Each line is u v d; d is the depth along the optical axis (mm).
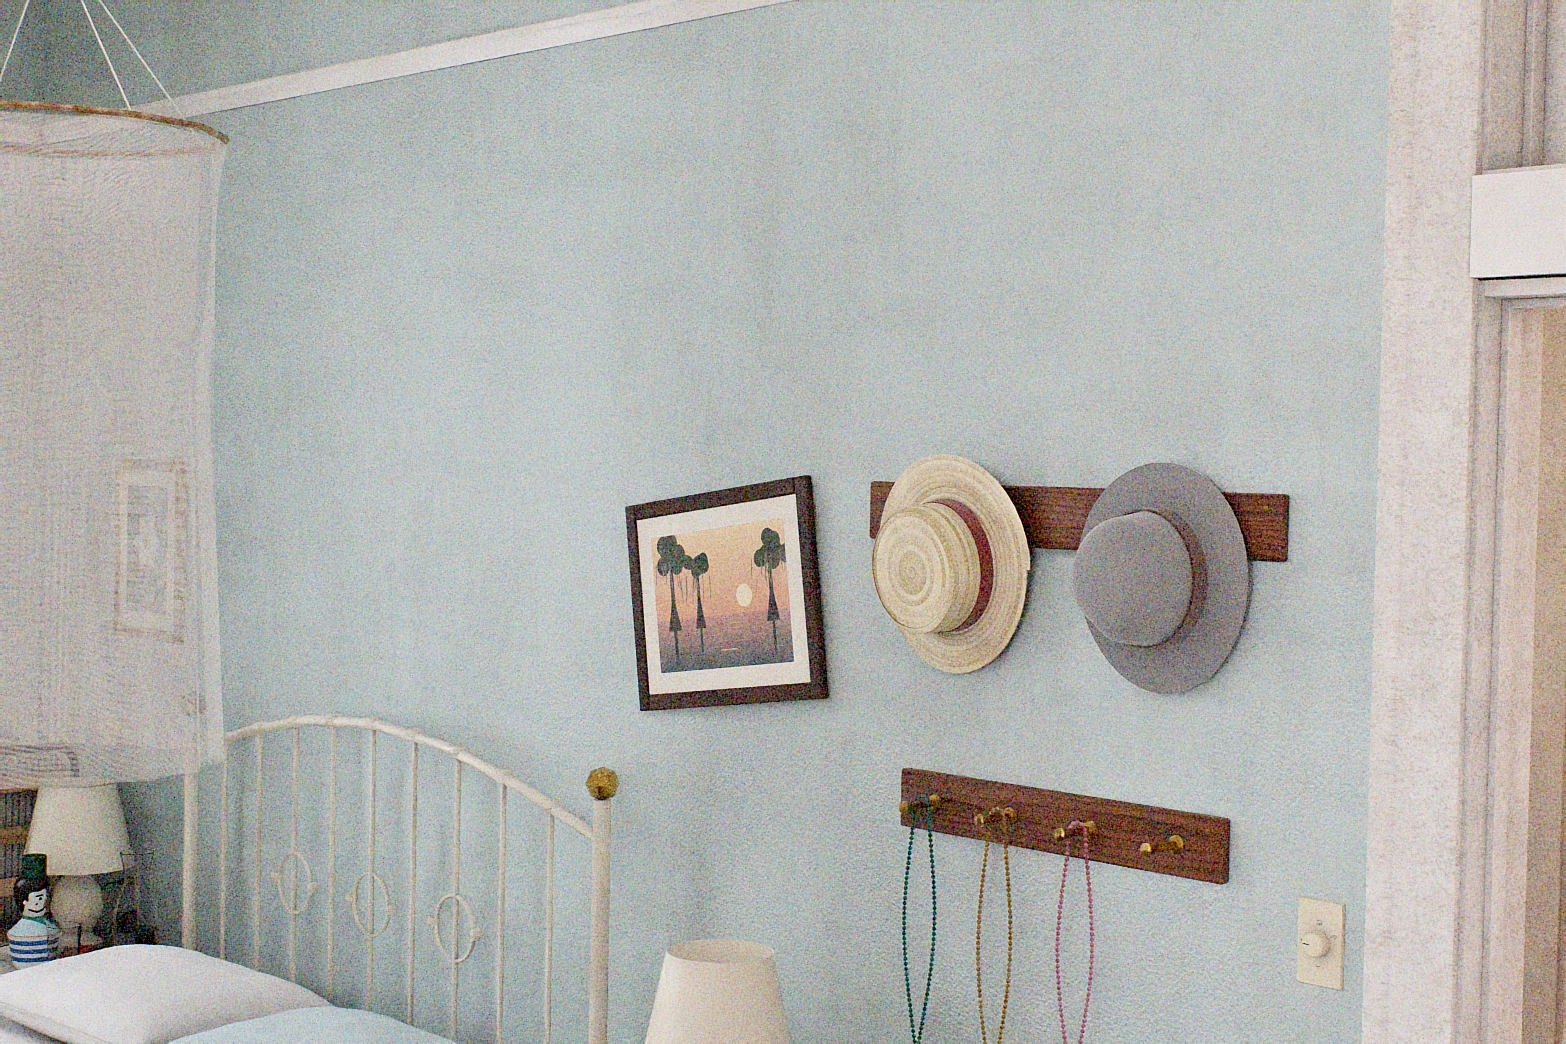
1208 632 3011
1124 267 3150
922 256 3431
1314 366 2925
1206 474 3050
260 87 4804
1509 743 2831
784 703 3659
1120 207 3155
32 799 5258
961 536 3250
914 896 3450
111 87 5346
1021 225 3287
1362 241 2872
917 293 3439
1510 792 2837
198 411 4041
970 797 3338
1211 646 3011
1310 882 2933
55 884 5291
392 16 4478
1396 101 2811
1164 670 3068
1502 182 2711
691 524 3797
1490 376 2767
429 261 4388
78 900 5093
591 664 4025
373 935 4383
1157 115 3107
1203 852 3032
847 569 3552
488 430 4249
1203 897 3057
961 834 3352
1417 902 2803
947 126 3392
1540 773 4499
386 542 4502
